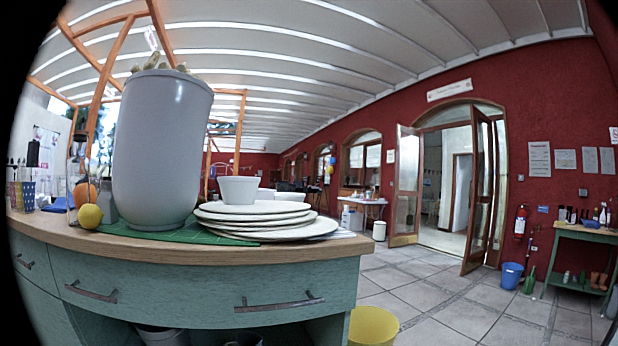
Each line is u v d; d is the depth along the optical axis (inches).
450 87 113.07
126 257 8.06
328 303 15.98
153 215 10.87
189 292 10.87
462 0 51.38
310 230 15.49
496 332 37.92
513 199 79.42
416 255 118.70
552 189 58.39
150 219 10.82
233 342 18.41
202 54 92.90
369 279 84.89
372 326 37.26
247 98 184.24
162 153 10.73
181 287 10.60
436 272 90.41
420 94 138.59
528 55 57.28
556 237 44.36
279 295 14.00
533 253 65.57
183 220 14.19
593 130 32.20
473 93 97.91
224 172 533.90
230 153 537.84
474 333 40.73
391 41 99.67
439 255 117.17
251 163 568.84
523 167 73.78
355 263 16.92
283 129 315.13
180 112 11.38
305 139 382.05
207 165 316.36
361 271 93.97
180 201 12.72
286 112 232.27
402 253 123.11
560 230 43.06
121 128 8.68
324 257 14.65
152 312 9.27
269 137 386.18
